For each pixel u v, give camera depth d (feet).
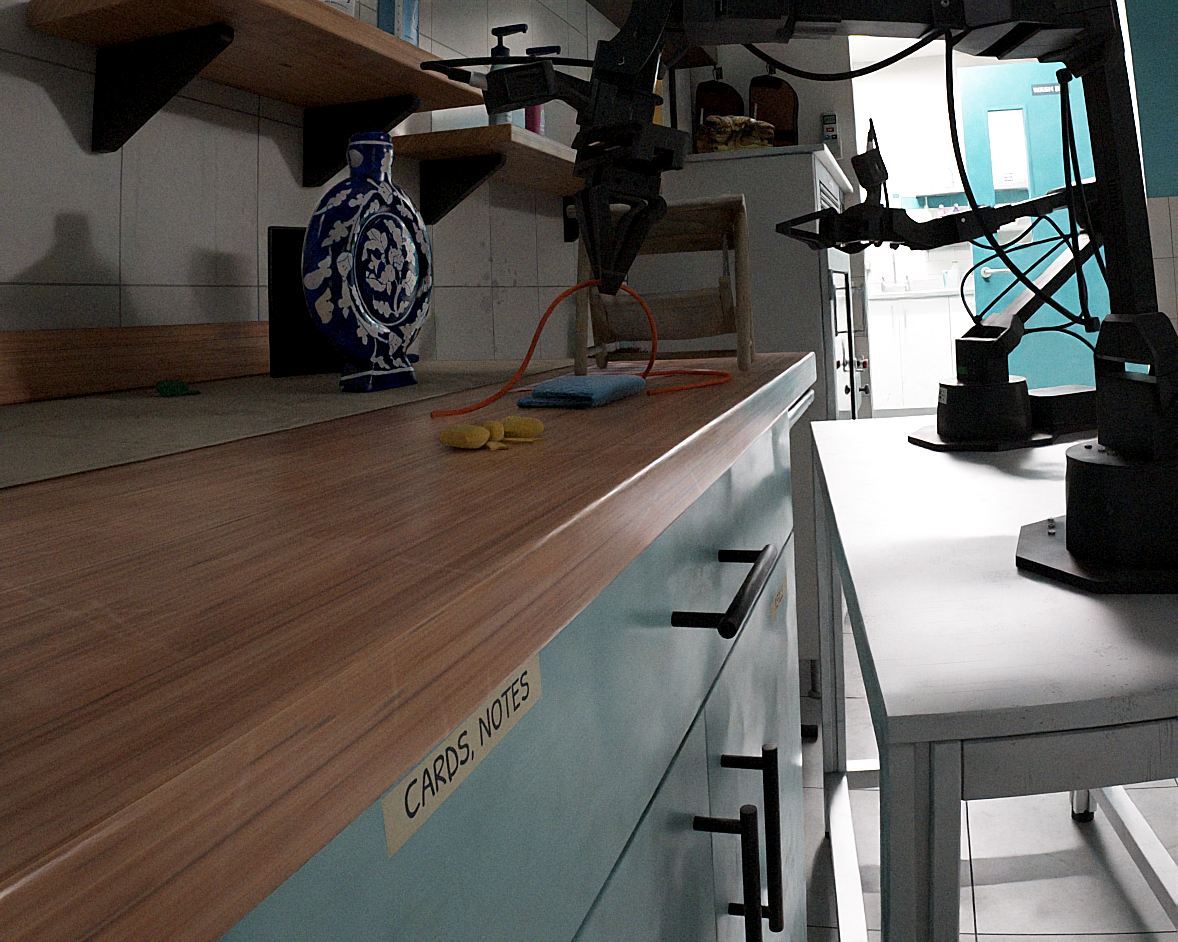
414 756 0.587
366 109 3.381
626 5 7.050
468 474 1.188
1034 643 1.610
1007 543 2.291
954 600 1.897
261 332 3.048
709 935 1.698
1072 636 1.621
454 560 0.778
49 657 0.506
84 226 2.375
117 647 0.535
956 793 1.344
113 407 1.949
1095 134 2.222
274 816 0.440
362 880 0.655
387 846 0.698
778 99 9.735
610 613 1.313
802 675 6.719
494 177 5.066
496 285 5.100
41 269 2.215
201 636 0.568
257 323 3.032
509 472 1.198
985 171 14.104
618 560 1.054
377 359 2.339
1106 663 1.477
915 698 1.429
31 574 0.679
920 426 4.366
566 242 6.197
